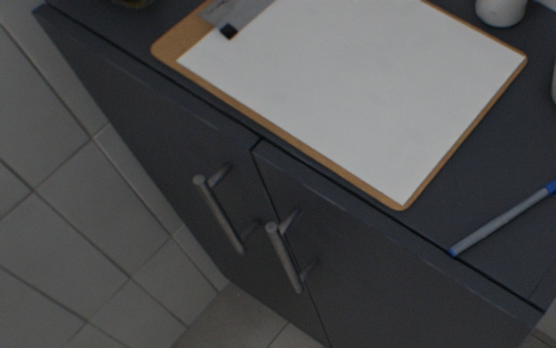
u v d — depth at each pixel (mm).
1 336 828
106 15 589
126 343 1119
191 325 1298
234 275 1161
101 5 595
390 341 803
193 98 549
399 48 576
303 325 1150
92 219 862
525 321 465
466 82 561
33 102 674
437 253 489
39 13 590
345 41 578
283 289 970
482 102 551
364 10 596
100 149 805
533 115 552
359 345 964
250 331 1296
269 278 966
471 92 556
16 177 709
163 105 571
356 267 618
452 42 582
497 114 551
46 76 670
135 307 1080
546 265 485
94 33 586
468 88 558
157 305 1140
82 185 810
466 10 607
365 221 500
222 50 568
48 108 695
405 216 501
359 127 534
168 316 1198
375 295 661
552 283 478
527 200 501
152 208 967
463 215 503
